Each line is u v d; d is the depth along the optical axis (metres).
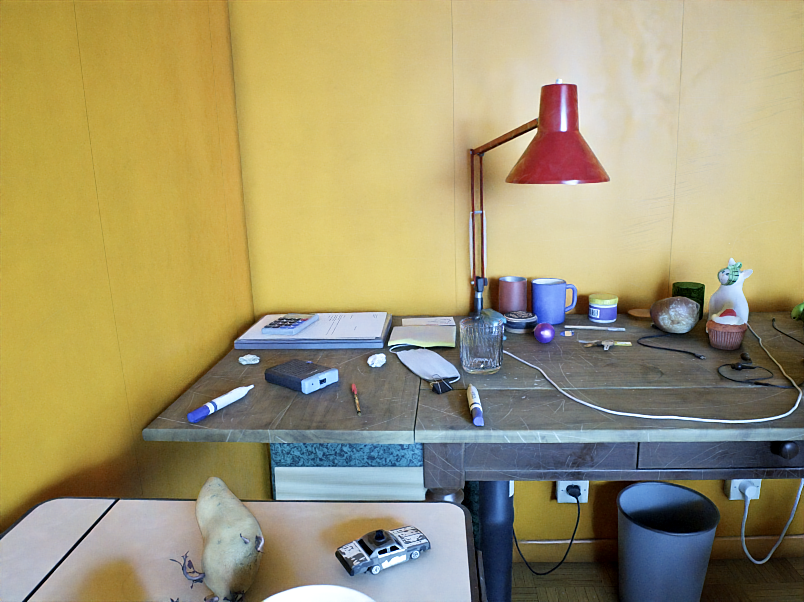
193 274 1.186
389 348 1.281
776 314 1.435
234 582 0.478
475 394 0.972
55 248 0.748
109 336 0.873
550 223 1.483
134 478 0.934
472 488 1.606
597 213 1.471
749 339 1.253
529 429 0.881
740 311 1.269
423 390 1.044
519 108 1.424
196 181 1.207
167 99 1.076
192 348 1.174
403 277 1.535
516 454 0.990
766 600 1.501
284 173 1.489
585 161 1.041
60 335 0.756
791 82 1.374
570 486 1.609
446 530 0.580
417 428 0.898
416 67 1.414
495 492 1.354
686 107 1.402
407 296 1.546
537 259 1.506
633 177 1.447
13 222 0.671
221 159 1.352
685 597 1.406
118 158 0.905
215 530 0.503
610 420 0.900
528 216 1.482
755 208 1.447
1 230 0.651
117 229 0.900
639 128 1.419
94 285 0.836
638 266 1.496
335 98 1.441
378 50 1.410
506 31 1.385
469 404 0.948
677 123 1.411
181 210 1.134
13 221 0.671
